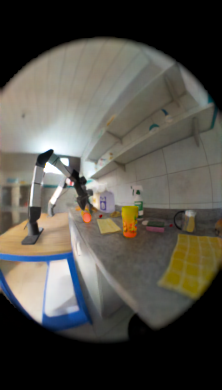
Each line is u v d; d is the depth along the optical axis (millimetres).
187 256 95
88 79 525
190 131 212
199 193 235
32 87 344
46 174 2154
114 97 826
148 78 344
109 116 1090
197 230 155
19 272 402
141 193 637
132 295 70
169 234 235
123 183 845
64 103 821
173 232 237
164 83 172
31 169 1857
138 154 587
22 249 150
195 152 237
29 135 1182
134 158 665
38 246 202
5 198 1078
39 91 456
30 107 611
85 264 421
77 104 902
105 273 140
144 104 377
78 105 926
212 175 159
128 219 300
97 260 181
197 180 246
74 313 208
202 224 178
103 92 743
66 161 2659
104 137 822
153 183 534
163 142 384
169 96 238
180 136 281
